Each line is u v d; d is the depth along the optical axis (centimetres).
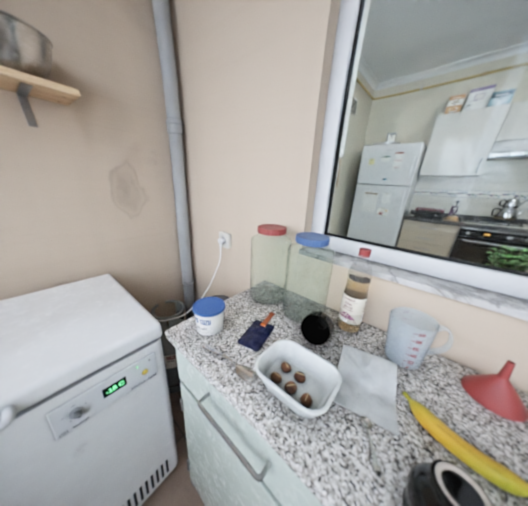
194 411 70.1
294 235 88.8
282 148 82.7
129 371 68.3
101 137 98.8
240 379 52.7
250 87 85.6
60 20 83.6
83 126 93.7
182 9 100.0
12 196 84.3
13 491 55.2
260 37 78.0
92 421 64.5
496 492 36.9
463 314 58.5
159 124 115.5
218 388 51.8
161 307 145.1
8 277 89.0
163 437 88.3
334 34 67.1
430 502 29.6
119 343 64.0
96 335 66.3
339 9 65.8
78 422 61.1
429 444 42.0
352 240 80.6
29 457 55.6
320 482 35.9
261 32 77.4
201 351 60.6
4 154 80.8
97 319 73.4
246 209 103.5
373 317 74.8
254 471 43.6
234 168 102.3
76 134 92.7
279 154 84.2
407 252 69.6
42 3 80.0
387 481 36.7
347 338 67.9
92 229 104.8
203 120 108.6
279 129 81.6
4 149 80.6
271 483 47.0
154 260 132.9
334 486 35.6
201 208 128.1
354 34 65.8
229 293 129.8
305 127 74.7
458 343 60.8
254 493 53.7
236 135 96.5
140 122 108.7
